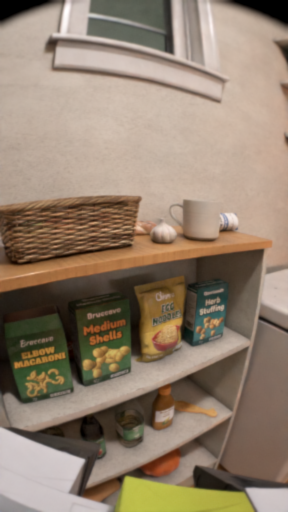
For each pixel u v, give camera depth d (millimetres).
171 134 755
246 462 948
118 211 488
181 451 1085
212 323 776
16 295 657
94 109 612
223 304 771
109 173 706
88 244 489
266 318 794
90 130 632
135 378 646
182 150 796
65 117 583
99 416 909
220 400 964
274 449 816
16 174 580
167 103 707
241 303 807
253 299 764
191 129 784
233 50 733
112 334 601
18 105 508
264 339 811
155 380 639
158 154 759
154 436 827
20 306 671
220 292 749
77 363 614
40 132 568
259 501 61
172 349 725
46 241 440
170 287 687
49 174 624
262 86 871
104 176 702
